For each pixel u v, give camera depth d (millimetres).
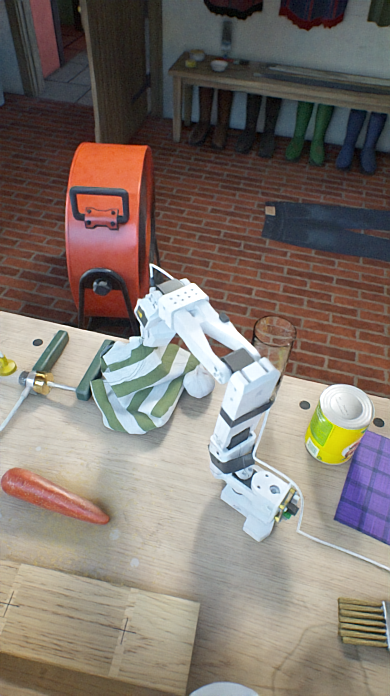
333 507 668
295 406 781
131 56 2991
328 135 3353
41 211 2663
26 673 525
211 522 646
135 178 1538
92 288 1600
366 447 733
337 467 710
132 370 729
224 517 652
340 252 2521
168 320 560
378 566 618
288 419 763
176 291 567
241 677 531
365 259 2500
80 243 1531
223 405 529
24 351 833
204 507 660
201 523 645
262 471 619
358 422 645
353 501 673
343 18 2847
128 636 537
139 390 756
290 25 2940
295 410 775
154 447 719
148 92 3856
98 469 690
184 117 3435
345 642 550
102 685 521
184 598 582
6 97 3668
